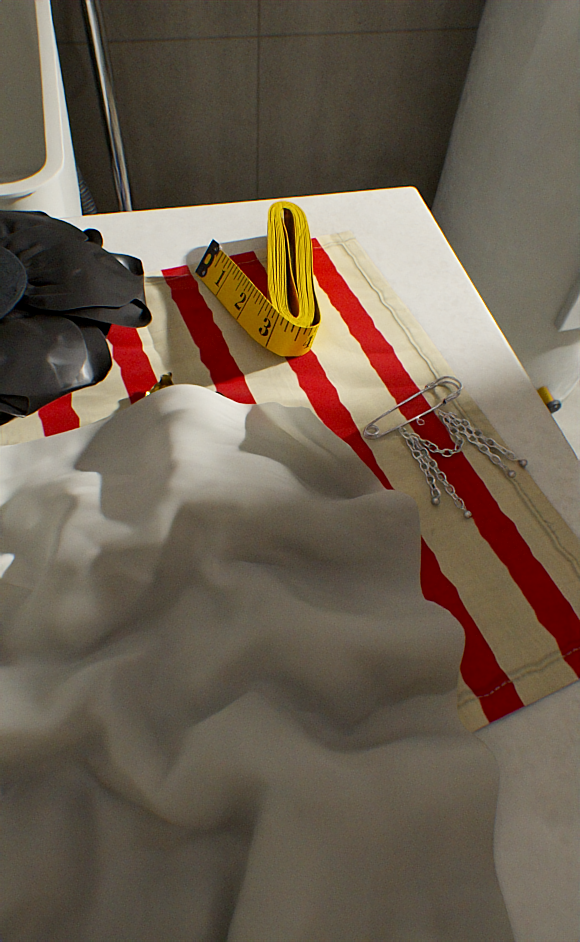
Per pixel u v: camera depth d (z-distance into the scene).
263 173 1.418
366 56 1.273
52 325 0.276
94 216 0.387
